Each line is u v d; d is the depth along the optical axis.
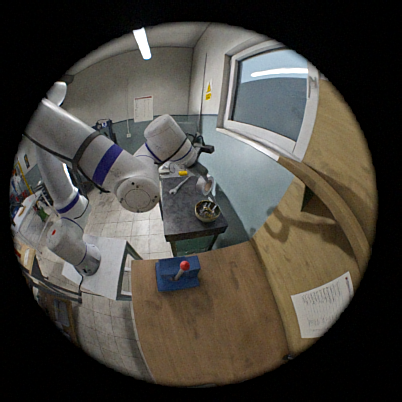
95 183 0.170
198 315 0.315
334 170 0.128
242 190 0.700
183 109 1.830
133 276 0.413
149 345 0.170
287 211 0.343
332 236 0.143
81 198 0.390
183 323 0.283
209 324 0.282
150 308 0.317
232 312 0.320
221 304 0.353
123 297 0.370
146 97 1.439
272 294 0.355
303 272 0.230
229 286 0.417
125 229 1.567
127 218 1.727
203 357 0.142
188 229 0.647
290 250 0.317
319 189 0.114
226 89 0.617
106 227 1.531
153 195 0.221
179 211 0.744
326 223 0.172
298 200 0.288
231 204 0.863
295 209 0.304
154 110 1.708
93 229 1.447
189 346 0.193
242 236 0.737
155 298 0.356
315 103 0.109
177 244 0.920
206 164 1.316
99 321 0.474
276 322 0.226
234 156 0.726
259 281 0.422
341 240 0.106
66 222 0.266
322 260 0.163
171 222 0.674
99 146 0.139
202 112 1.148
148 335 0.212
